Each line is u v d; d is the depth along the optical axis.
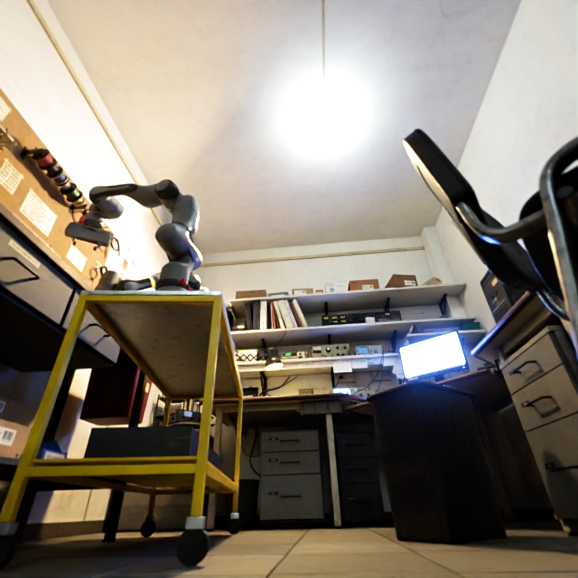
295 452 2.257
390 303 3.369
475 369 2.886
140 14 2.102
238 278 3.835
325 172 3.128
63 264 1.267
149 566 0.769
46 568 0.779
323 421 2.834
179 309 1.188
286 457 2.247
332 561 0.771
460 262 3.195
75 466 0.833
